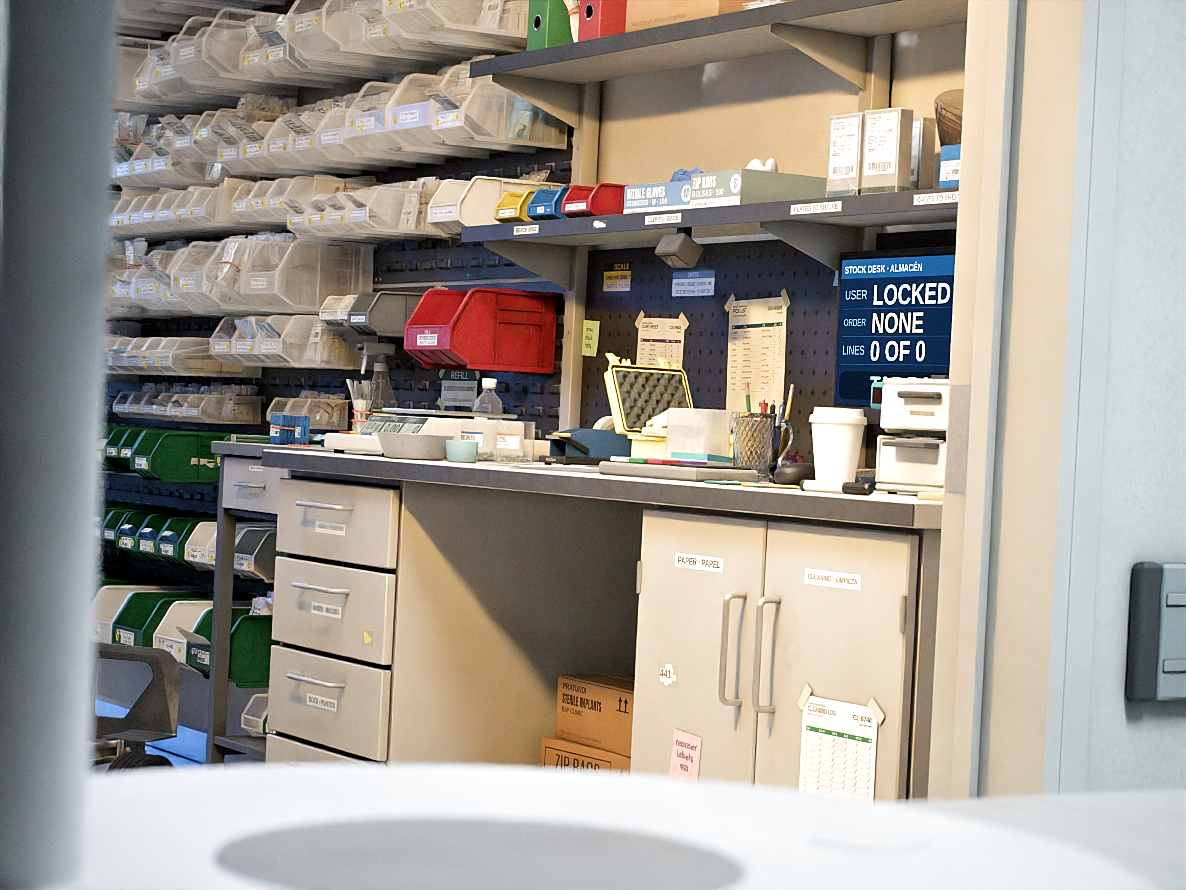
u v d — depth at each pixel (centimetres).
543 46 521.2
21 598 32.2
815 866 36.4
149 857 35.0
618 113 548.1
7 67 32.4
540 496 492.7
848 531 359.6
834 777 359.8
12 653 32.2
